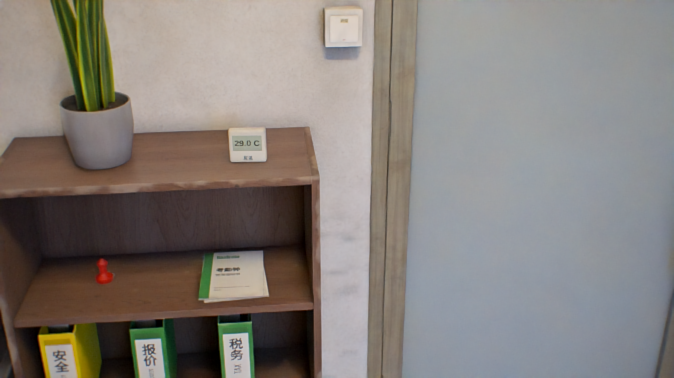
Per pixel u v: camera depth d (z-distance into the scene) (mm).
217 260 1961
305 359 2130
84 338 1904
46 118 1858
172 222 1986
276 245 2046
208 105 1886
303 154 1772
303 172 1682
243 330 1830
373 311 2183
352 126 1948
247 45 1834
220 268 1927
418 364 2319
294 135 1878
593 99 2014
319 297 1793
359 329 2211
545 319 2297
